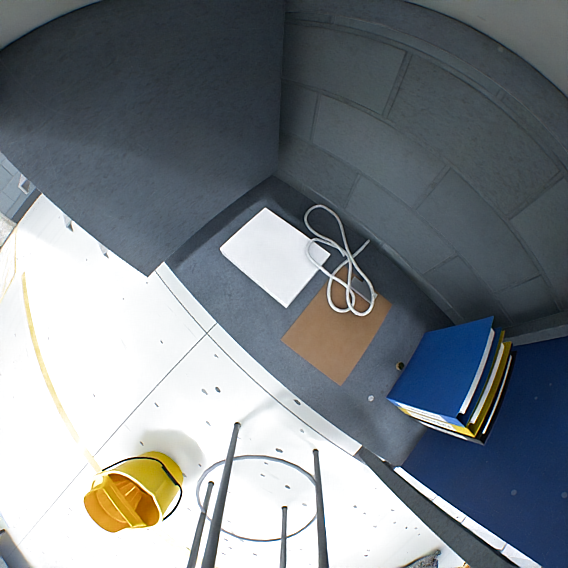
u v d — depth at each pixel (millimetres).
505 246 339
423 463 421
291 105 516
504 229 318
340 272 659
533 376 268
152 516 323
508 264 355
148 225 410
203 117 317
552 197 165
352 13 147
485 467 224
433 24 95
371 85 320
